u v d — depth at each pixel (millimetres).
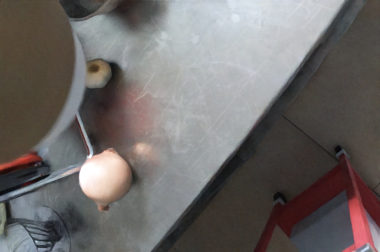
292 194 1181
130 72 424
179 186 415
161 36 394
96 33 443
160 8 388
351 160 1059
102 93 453
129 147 445
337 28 844
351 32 992
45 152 541
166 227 437
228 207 1319
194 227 1415
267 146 1201
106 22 432
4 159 53
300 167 1152
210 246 1391
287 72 329
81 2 422
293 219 975
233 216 1314
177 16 379
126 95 433
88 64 419
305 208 952
